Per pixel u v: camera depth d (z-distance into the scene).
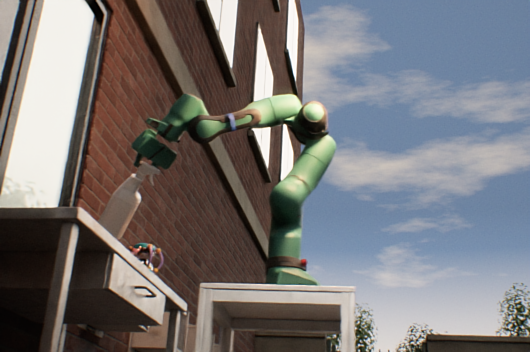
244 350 6.991
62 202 3.119
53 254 2.092
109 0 3.564
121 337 3.653
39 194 2.907
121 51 3.720
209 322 2.000
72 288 2.036
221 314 2.201
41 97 2.939
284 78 10.458
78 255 2.076
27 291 2.106
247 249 7.243
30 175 2.834
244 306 2.243
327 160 2.391
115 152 3.616
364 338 9.944
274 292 2.017
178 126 2.397
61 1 3.143
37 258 2.095
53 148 3.041
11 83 2.639
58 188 3.082
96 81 3.429
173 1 4.704
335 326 2.359
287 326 2.378
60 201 3.099
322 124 2.378
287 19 10.779
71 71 3.235
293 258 2.234
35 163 2.877
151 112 4.204
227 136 6.352
